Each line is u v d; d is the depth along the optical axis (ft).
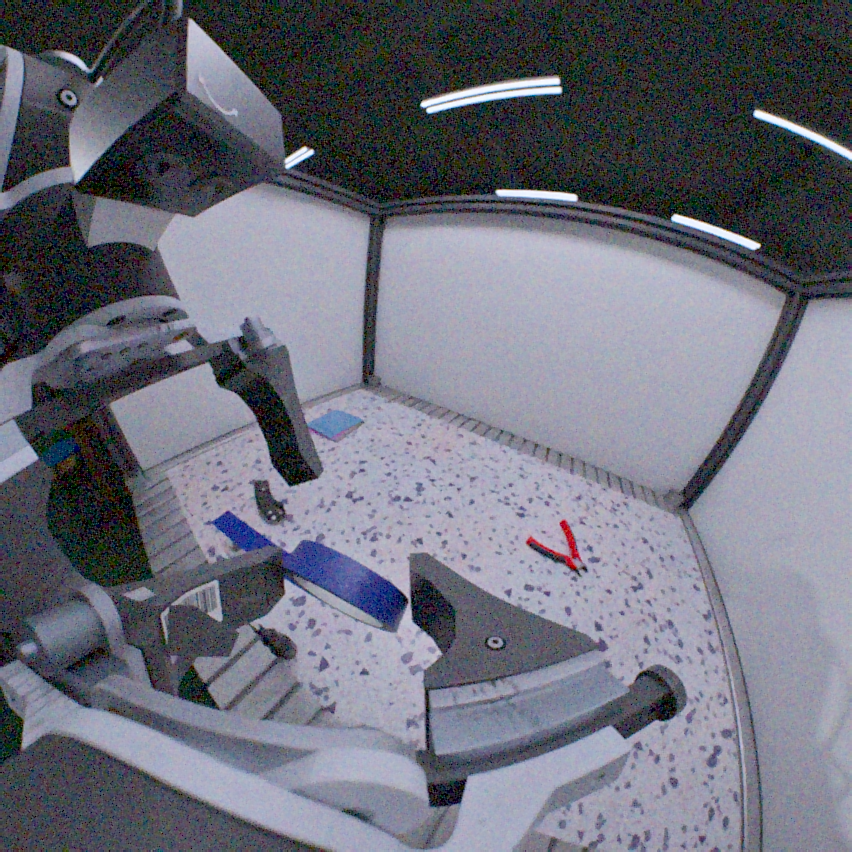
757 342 1.121
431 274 2.346
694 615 0.914
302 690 0.603
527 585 1.146
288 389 0.419
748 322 1.118
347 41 2.319
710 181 4.851
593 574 1.213
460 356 2.575
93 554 1.985
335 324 2.539
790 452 0.832
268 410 0.402
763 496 0.973
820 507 0.539
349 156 9.743
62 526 1.945
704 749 0.335
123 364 0.171
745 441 1.286
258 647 0.685
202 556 0.924
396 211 2.081
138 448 1.167
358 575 0.270
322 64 2.918
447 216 2.000
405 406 2.815
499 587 1.128
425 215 2.088
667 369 1.621
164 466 1.331
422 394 3.028
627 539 1.459
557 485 1.932
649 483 2.025
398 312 2.728
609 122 4.628
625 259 1.473
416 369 2.925
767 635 0.548
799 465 0.744
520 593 1.104
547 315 1.983
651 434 1.875
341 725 0.533
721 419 1.478
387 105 5.786
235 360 0.320
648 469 1.990
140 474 1.100
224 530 0.412
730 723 0.377
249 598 0.236
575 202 1.380
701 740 0.372
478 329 2.357
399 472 1.817
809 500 0.620
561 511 1.668
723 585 1.023
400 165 10.895
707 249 1.044
